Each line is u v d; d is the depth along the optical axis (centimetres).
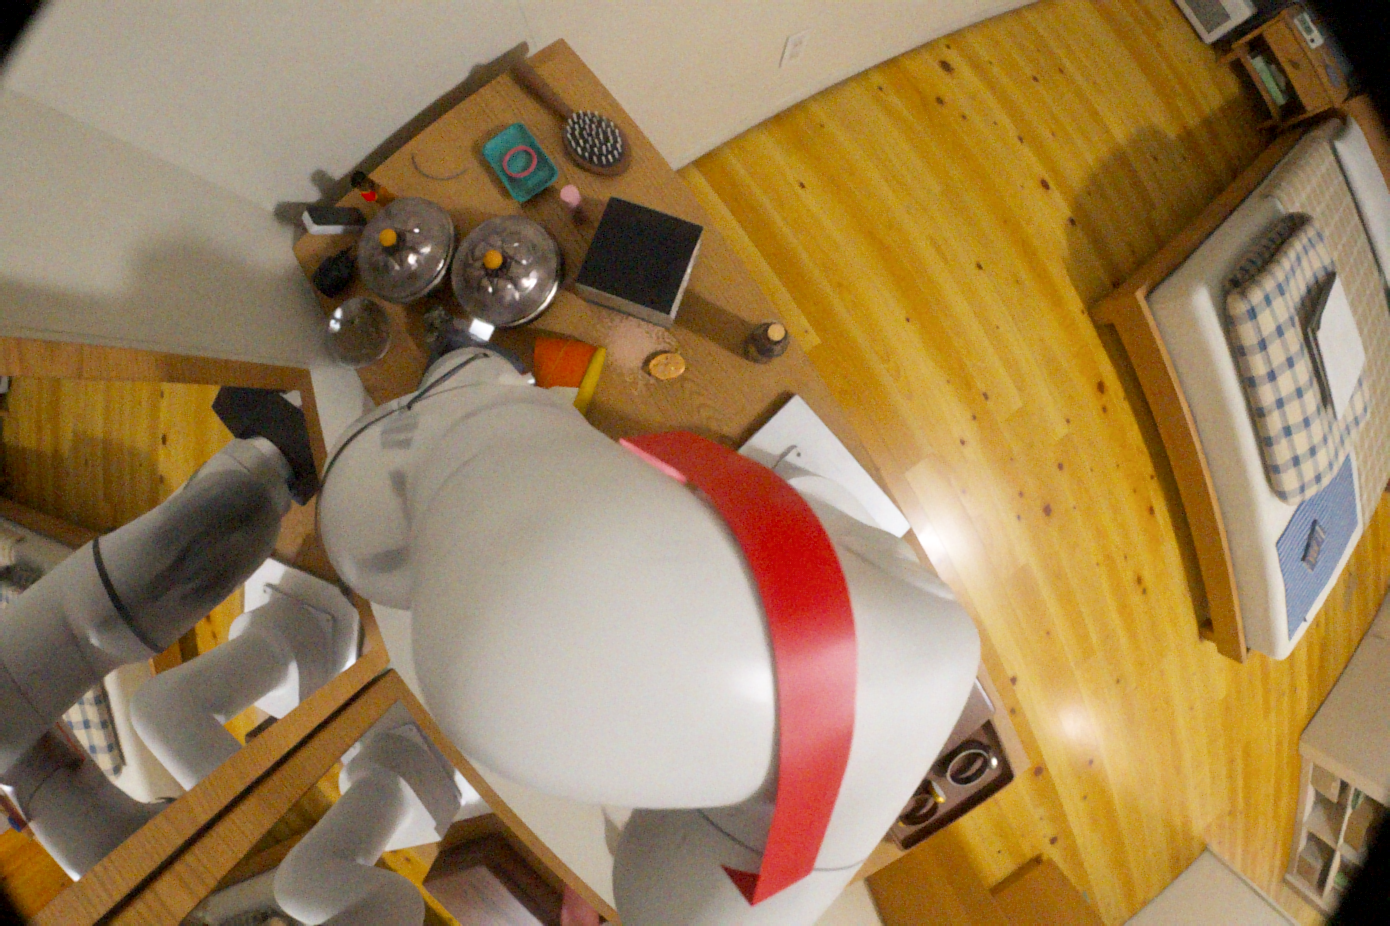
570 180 56.4
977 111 126.9
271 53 35.6
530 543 8.8
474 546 9.1
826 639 9.9
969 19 119.2
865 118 128.1
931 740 12.5
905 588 13.2
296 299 52.9
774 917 12.7
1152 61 121.3
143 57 24.2
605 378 58.5
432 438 17.9
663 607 8.8
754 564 9.8
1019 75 124.9
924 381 134.9
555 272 52.0
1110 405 134.7
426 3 43.3
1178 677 143.3
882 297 133.0
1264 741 147.7
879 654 11.0
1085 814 148.6
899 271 132.3
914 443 136.5
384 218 50.5
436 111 61.8
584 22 61.7
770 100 119.9
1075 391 134.5
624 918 14.9
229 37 30.1
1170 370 109.9
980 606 140.5
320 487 19.0
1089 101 124.8
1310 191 84.6
